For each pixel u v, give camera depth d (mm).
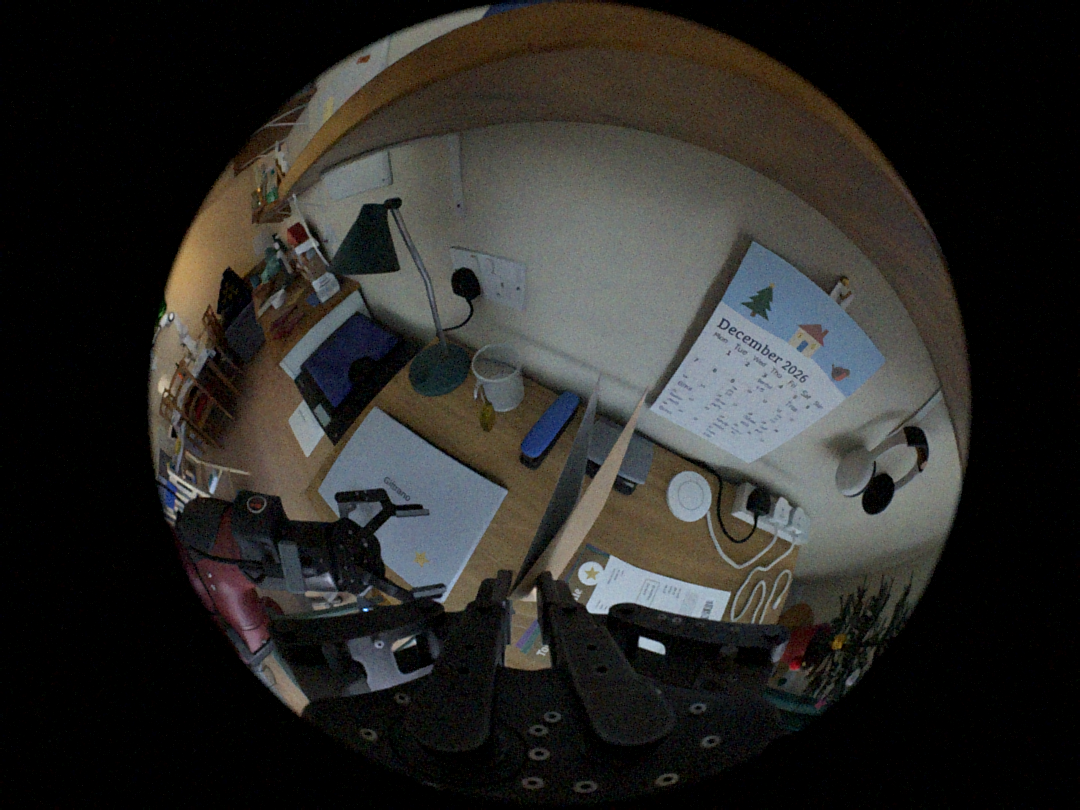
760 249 146
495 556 333
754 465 368
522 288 344
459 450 418
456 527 331
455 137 172
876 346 113
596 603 300
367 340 564
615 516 379
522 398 476
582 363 419
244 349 1209
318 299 569
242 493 83
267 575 54
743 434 319
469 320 488
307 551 108
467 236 314
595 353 385
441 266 394
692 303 242
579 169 180
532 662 240
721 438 353
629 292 275
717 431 347
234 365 1068
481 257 327
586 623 56
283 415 1129
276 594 208
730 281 197
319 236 522
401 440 393
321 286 505
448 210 284
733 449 355
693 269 212
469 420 449
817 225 97
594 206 209
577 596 306
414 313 589
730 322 218
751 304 190
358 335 580
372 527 182
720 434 348
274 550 85
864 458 167
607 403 469
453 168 215
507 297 373
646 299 270
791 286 149
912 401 85
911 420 91
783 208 110
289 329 492
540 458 414
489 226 285
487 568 321
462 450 418
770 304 176
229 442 868
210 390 645
